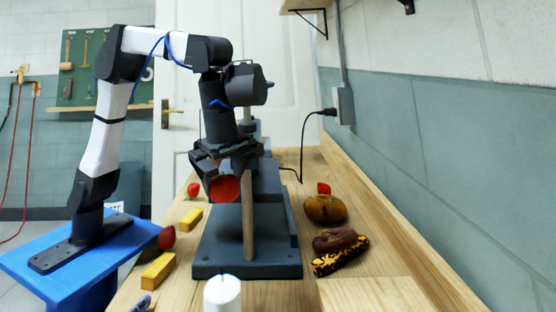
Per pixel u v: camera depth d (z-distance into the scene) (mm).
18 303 1595
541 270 314
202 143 502
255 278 532
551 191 298
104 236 617
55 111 2522
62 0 2880
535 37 306
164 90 1554
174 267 575
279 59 1565
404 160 611
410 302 405
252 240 554
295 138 1475
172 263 573
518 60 328
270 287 513
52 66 2747
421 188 550
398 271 537
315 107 1502
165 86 1558
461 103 426
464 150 425
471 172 413
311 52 1561
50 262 541
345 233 597
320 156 1186
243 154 472
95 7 2843
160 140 1502
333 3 1029
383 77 693
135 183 2235
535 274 321
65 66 2641
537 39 304
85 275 517
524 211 331
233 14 1624
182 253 616
